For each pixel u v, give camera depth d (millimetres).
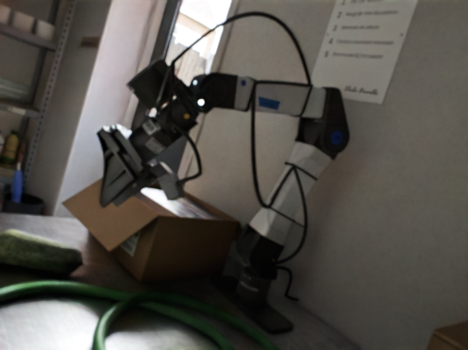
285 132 975
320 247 843
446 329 355
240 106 633
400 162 744
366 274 756
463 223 647
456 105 687
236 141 1108
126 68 2126
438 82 717
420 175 712
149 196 867
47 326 503
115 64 2082
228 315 653
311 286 843
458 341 334
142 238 724
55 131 2364
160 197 889
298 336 694
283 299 843
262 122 1043
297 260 882
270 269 716
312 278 845
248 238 735
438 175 689
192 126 620
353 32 869
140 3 2079
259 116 1055
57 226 851
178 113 599
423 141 719
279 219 719
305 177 725
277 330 676
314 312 827
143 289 686
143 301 596
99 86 2059
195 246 779
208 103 602
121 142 630
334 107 692
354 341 751
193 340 577
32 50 2509
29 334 477
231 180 1095
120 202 653
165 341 552
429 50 739
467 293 626
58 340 483
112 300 617
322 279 826
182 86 596
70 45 2438
